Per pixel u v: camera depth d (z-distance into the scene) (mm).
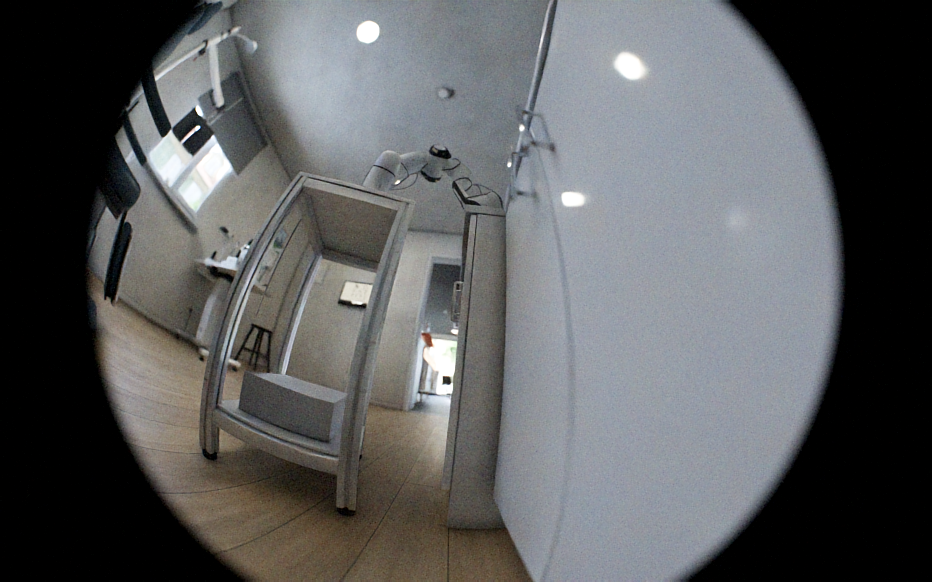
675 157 74
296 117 1689
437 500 399
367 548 156
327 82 1414
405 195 2780
